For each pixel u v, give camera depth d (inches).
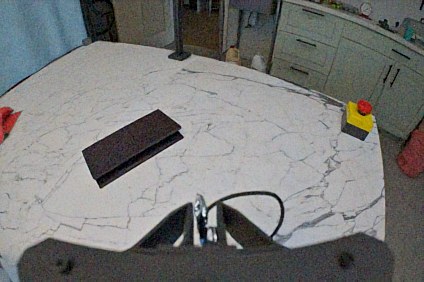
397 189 42.77
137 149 13.48
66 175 12.79
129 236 10.25
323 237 10.21
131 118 17.37
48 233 9.48
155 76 22.64
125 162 13.65
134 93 20.17
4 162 12.94
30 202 10.75
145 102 19.03
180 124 16.90
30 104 19.52
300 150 15.15
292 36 55.59
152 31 92.43
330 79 57.69
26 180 11.99
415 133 45.12
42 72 26.25
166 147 14.93
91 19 30.99
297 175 13.51
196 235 10.60
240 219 3.88
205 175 13.49
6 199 10.46
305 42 53.22
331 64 54.38
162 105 18.69
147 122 15.75
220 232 3.29
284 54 61.11
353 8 52.26
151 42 95.07
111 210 11.30
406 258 28.52
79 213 10.86
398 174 46.51
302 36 54.34
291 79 65.99
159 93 20.11
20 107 19.18
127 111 18.07
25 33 21.49
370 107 14.73
